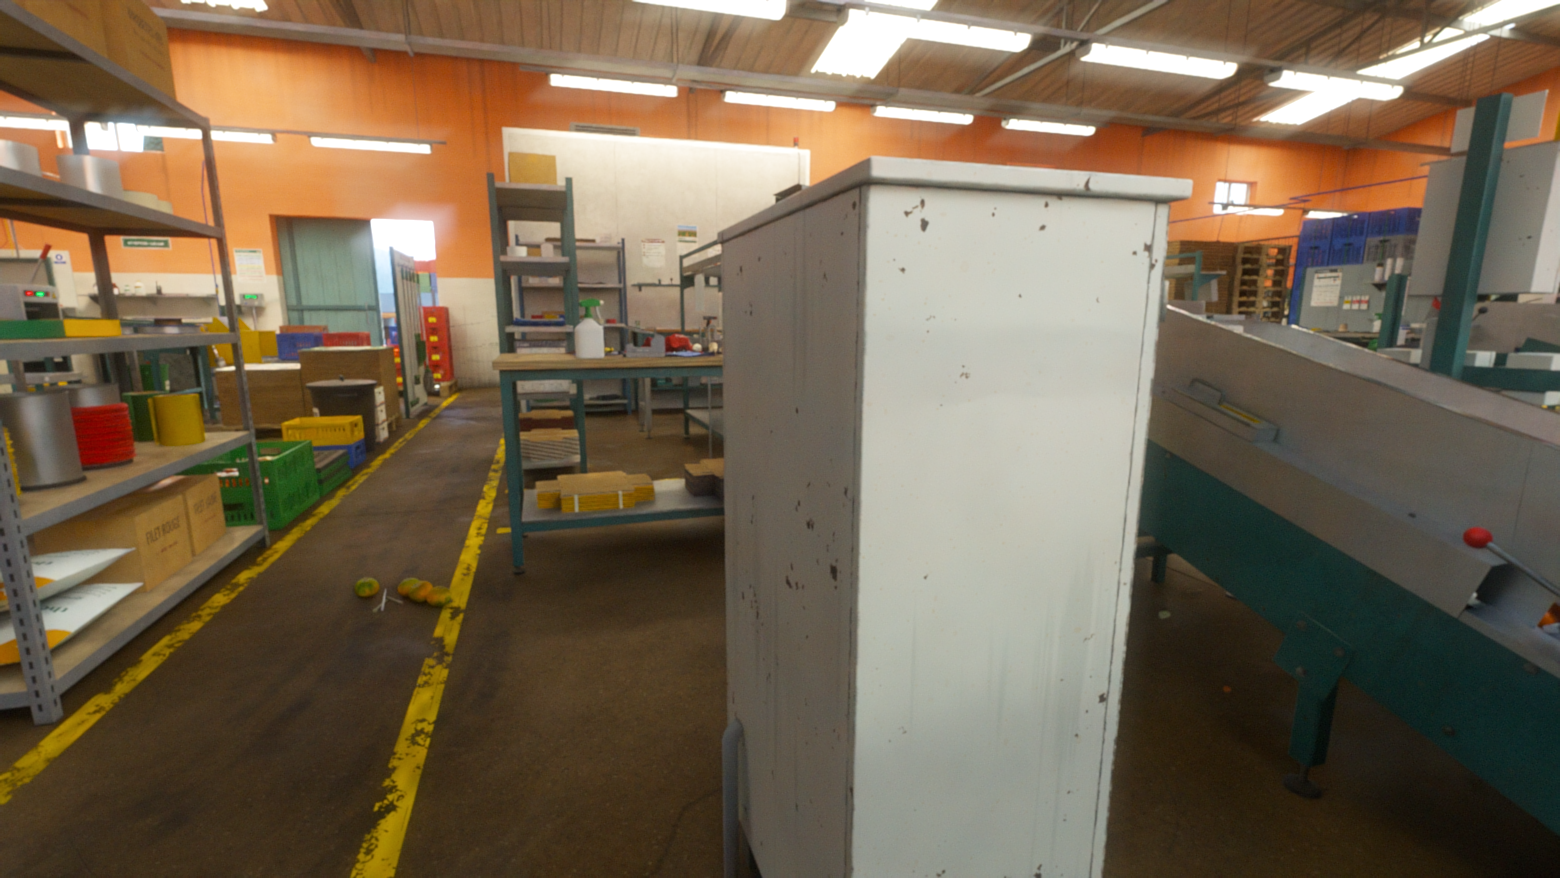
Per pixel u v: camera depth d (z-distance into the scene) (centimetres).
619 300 765.1
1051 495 75.1
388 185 975.4
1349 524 136.7
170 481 283.1
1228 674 200.5
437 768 159.0
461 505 384.4
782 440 89.7
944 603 73.4
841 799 77.4
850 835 75.5
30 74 228.5
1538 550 115.5
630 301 773.4
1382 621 132.3
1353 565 136.6
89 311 901.0
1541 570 115.3
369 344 769.2
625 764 160.3
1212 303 963.5
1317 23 1021.5
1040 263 69.5
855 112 1156.1
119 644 204.9
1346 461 142.6
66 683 182.1
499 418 723.7
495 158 1009.3
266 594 260.0
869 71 1084.1
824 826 83.2
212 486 291.5
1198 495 168.4
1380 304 772.0
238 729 174.3
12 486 167.6
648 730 173.6
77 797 149.5
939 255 66.0
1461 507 125.0
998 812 81.0
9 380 515.3
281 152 931.9
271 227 948.4
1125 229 71.8
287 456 351.3
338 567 288.3
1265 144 1423.2
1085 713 82.3
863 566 69.6
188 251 920.8
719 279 784.8
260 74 910.2
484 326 1044.8
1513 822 141.5
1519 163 197.0
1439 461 127.7
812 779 86.3
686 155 763.5
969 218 66.3
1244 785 152.8
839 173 67.3
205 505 283.3
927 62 1062.6
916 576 71.7
